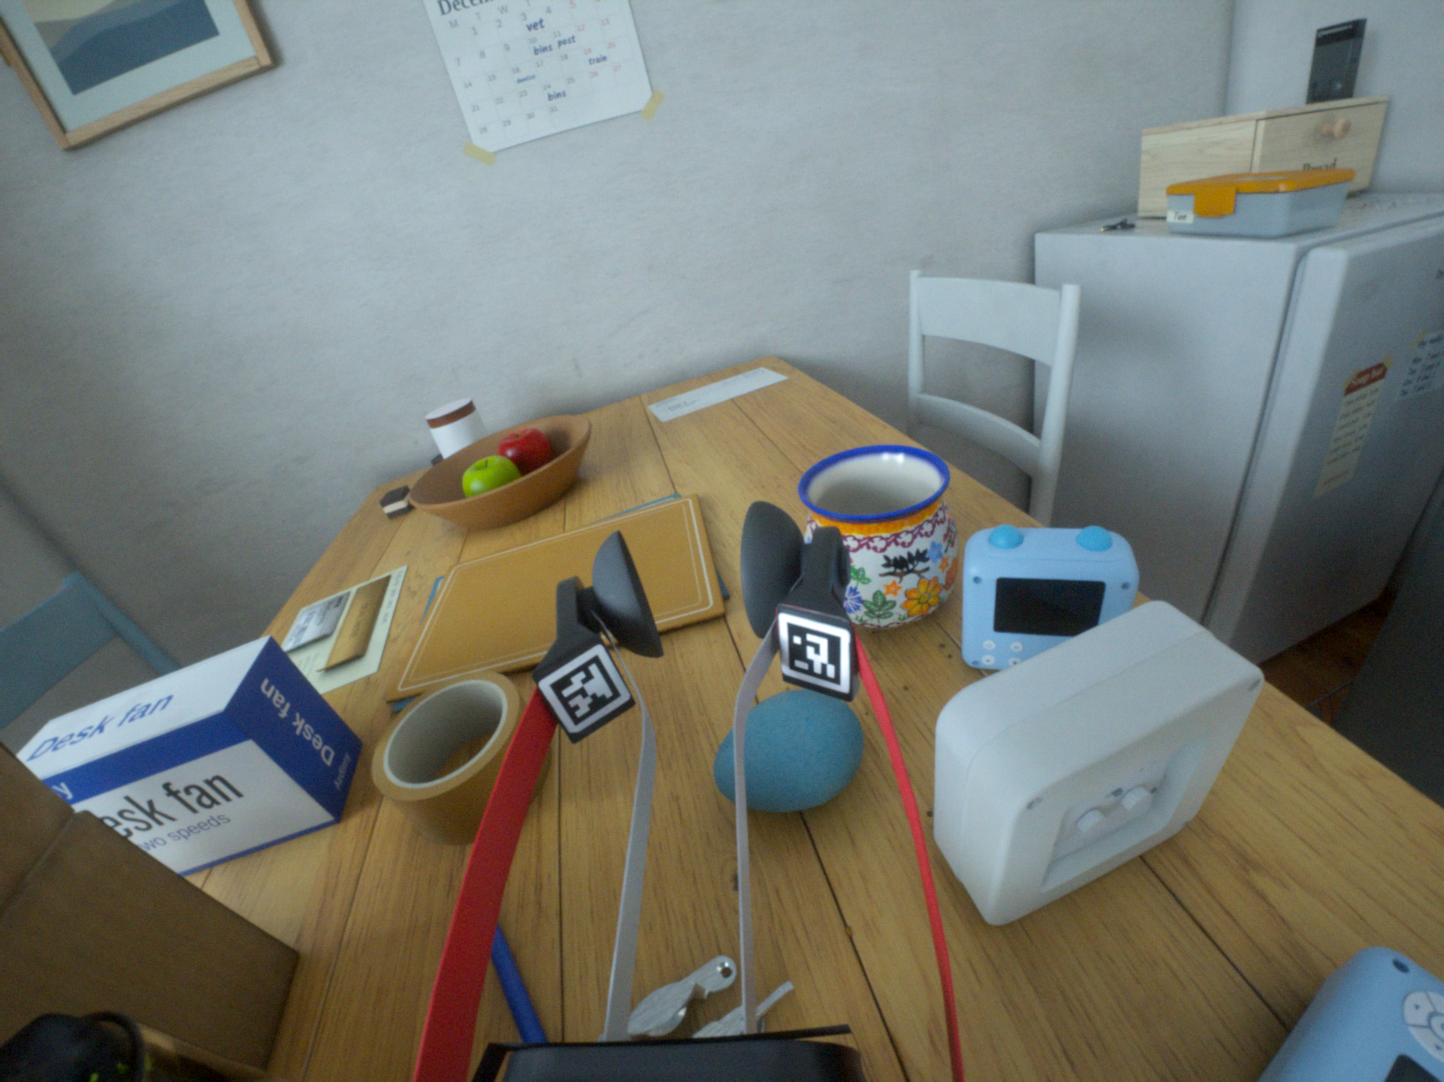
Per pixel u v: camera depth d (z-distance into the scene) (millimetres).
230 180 720
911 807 88
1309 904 175
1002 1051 170
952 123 916
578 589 161
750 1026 68
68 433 815
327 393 906
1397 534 879
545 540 589
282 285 809
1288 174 651
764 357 1038
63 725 301
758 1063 56
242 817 307
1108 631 185
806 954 217
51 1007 145
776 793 249
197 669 320
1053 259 1005
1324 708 883
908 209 979
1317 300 586
